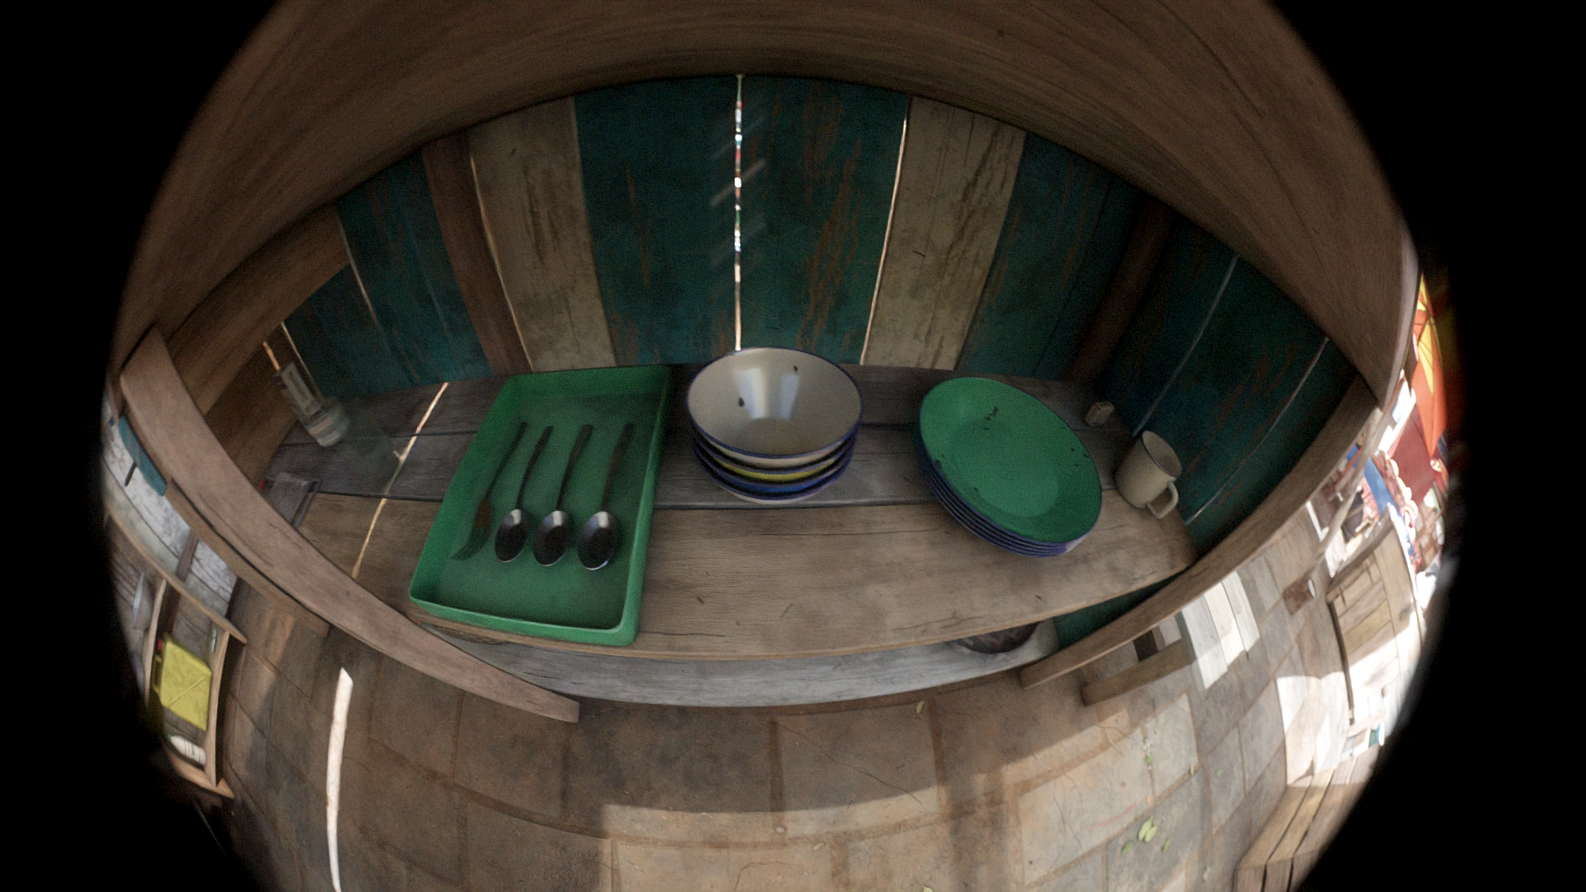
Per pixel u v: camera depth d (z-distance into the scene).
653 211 0.395
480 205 0.345
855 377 0.502
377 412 0.433
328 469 0.349
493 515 0.333
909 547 0.343
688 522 0.351
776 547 0.339
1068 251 0.422
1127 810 0.395
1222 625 0.362
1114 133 0.120
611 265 0.441
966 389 0.428
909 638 0.287
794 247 0.445
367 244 0.316
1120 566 0.322
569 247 0.413
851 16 0.083
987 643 0.625
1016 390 0.431
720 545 0.338
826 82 0.290
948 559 0.335
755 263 0.459
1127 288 0.412
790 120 0.325
